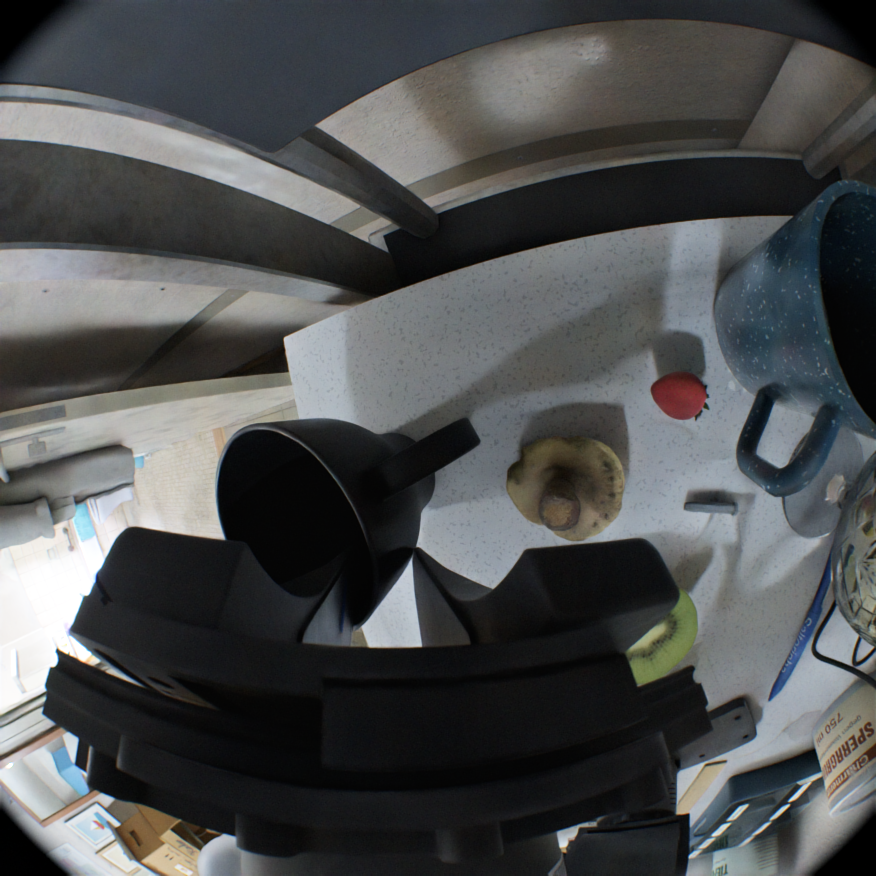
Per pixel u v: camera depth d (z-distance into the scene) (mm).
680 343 144
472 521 204
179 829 531
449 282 184
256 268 132
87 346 513
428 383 199
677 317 142
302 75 52
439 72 212
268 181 323
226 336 878
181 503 1873
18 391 474
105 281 349
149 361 808
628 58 175
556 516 147
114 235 69
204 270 113
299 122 70
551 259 161
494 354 182
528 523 191
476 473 198
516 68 211
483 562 206
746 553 143
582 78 219
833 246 66
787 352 72
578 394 169
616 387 161
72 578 2189
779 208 140
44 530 483
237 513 154
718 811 127
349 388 220
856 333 76
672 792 125
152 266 91
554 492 148
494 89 243
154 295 476
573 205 202
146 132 159
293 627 51
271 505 172
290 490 181
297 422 129
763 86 138
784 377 81
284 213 150
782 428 127
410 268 260
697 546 155
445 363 193
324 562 177
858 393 72
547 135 330
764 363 92
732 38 93
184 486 1808
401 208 192
